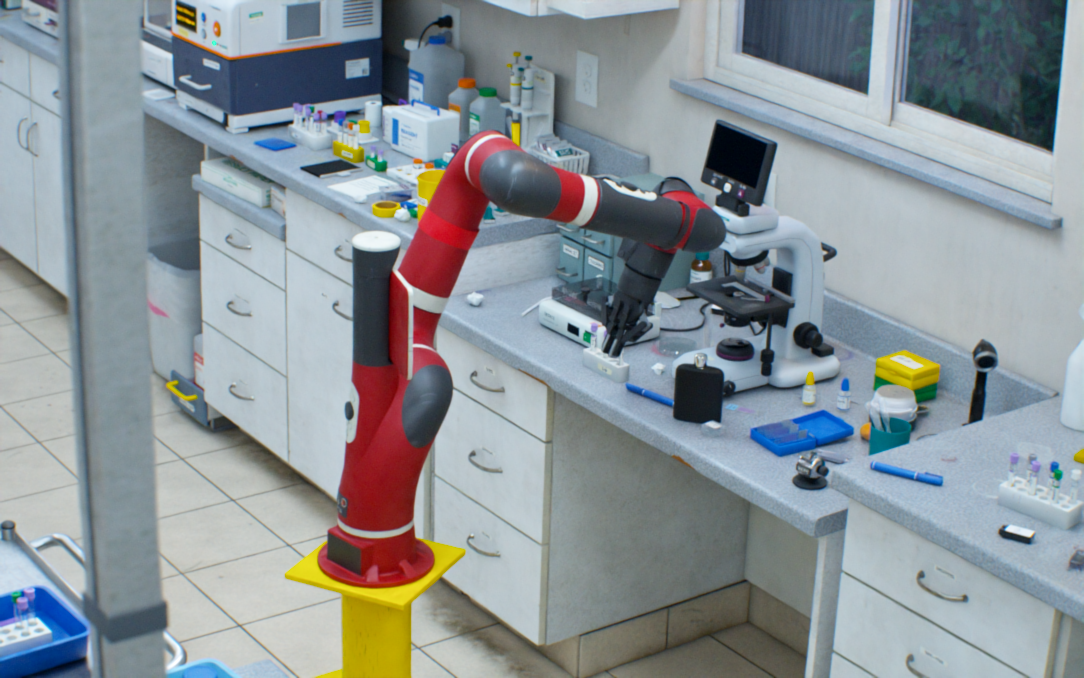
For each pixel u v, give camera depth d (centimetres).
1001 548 328.2
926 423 404.8
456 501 470.4
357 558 366.3
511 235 472.3
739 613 486.6
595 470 446.2
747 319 416.4
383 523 365.1
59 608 302.0
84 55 131.0
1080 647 327.2
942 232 414.2
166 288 593.5
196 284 590.9
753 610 487.0
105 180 134.8
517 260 476.1
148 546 145.7
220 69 529.3
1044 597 319.0
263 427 545.4
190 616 483.5
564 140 506.0
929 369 412.2
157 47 575.5
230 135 531.9
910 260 423.4
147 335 140.3
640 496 456.5
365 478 362.5
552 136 509.6
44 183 645.2
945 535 335.5
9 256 714.5
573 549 449.9
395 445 360.0
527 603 453.7
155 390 608.3
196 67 540.9
